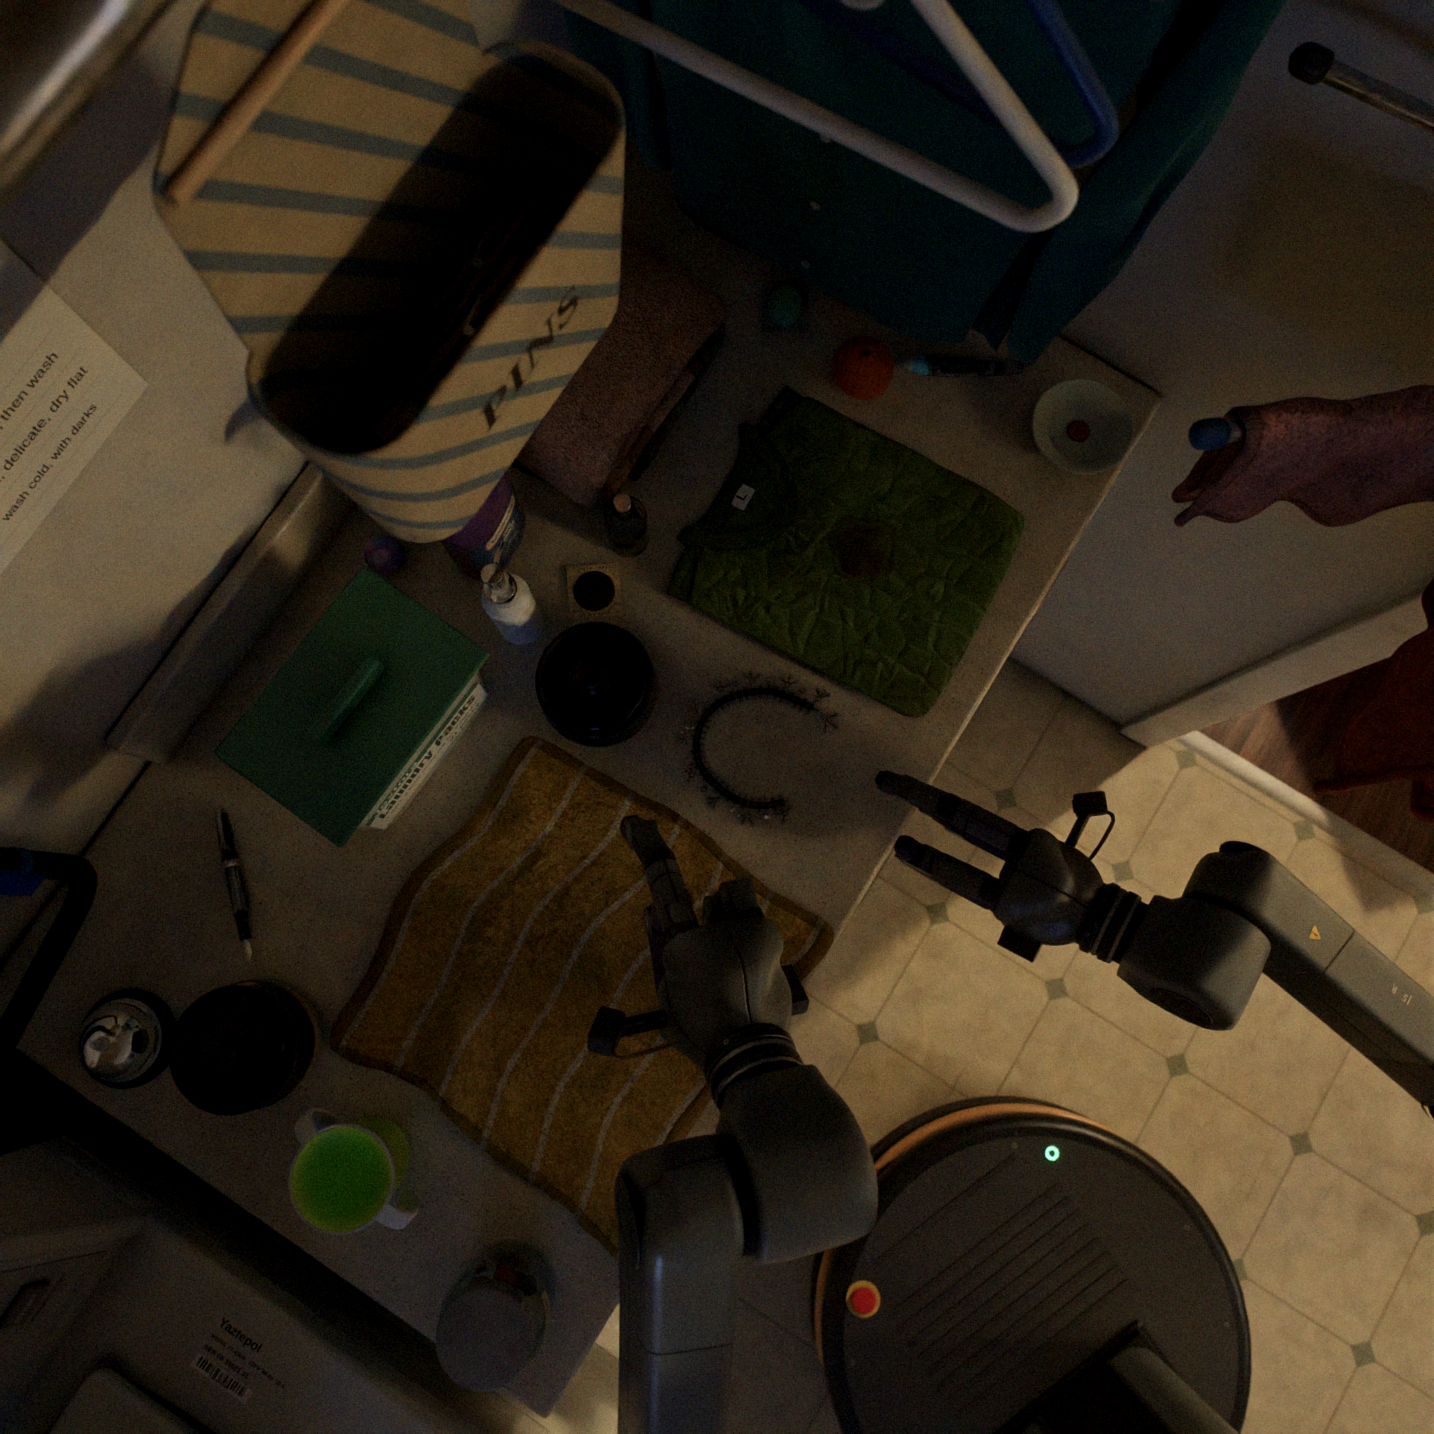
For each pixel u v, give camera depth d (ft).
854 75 2.627
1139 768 6.425
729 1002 2.291
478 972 3.255
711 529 3.525
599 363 3.282
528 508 3.552
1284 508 3.826
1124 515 4.447
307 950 3.310
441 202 1.641
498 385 1.621
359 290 1.584
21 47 0.820
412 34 1.383
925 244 3.010
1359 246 2.746
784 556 3.502
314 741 2.980
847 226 3.134
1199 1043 6.169
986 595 3.480
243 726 2.984
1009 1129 5.259
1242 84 2.545
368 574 3.060
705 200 3.366
